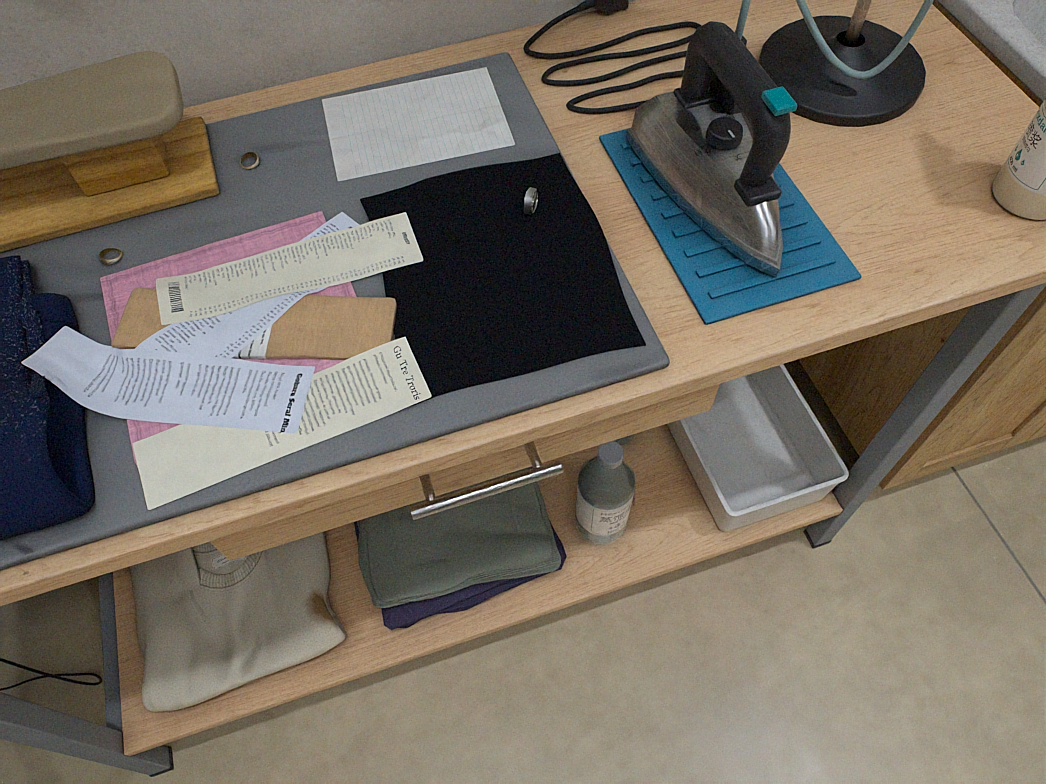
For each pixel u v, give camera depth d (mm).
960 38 856
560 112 819
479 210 734
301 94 850
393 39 882
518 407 626
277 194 756
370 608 1237
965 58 839
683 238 717
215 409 631
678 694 1324
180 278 698
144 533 593
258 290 687
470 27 900
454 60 870
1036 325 982
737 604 1398
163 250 725
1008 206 719
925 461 1326
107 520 587
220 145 795
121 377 650
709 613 1392
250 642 1191
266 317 670
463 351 652
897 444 1096
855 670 1333
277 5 810
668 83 836
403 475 624
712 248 706
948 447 1329
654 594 1413
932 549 1436
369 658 1198
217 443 615
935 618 1373
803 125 795
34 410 566
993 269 692
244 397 635
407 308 677
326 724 1321
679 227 724
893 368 1253
